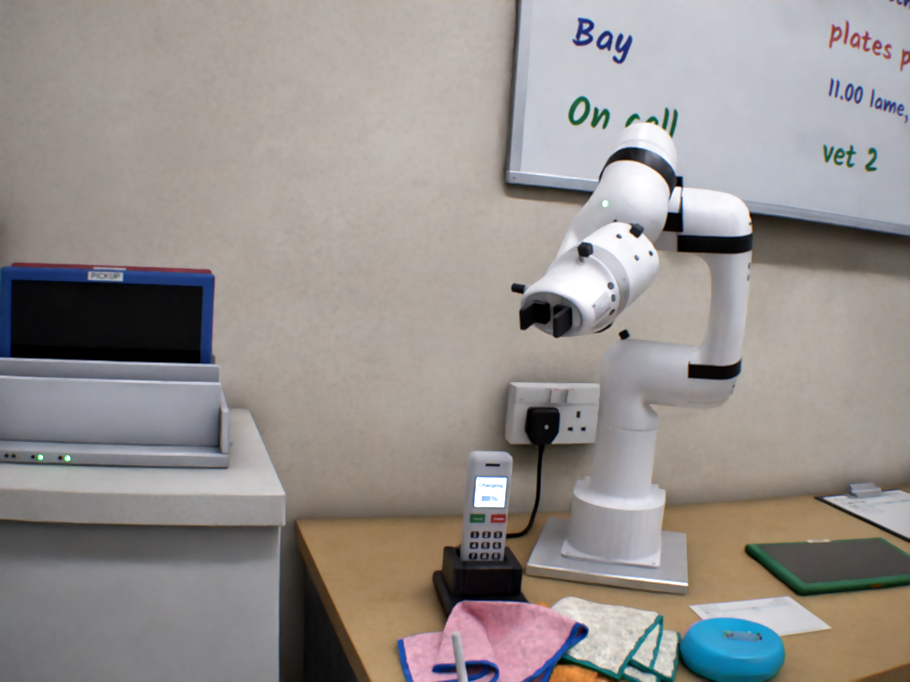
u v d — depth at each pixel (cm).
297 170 119.5
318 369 124.4
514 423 131.3
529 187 130.2
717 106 136.7
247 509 85.3
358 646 88.7
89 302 95.5
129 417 91.1
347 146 121.2
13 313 92.8
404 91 122.4
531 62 126.2
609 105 130.9
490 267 130.1
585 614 92.0
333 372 125.2
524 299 81.5
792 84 140.8
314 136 119.5
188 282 98.8
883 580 109.5
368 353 126.3
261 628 89.5
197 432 93.7
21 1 103.8
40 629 82.0
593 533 114.0
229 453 98.4
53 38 106.3
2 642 80.8
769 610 102.6
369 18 119.3
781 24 138.6
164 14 110.6
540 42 126.2
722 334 107.1
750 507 146.3
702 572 115.5
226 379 120.6
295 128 118.6
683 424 144.4
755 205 135.7
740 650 85.0
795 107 141.6
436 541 122.0
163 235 115.2
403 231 125.4
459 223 127.7
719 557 121.5
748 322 145.7
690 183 137.1
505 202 129.4
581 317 78.5
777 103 140.3
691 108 135.3
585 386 134.5
